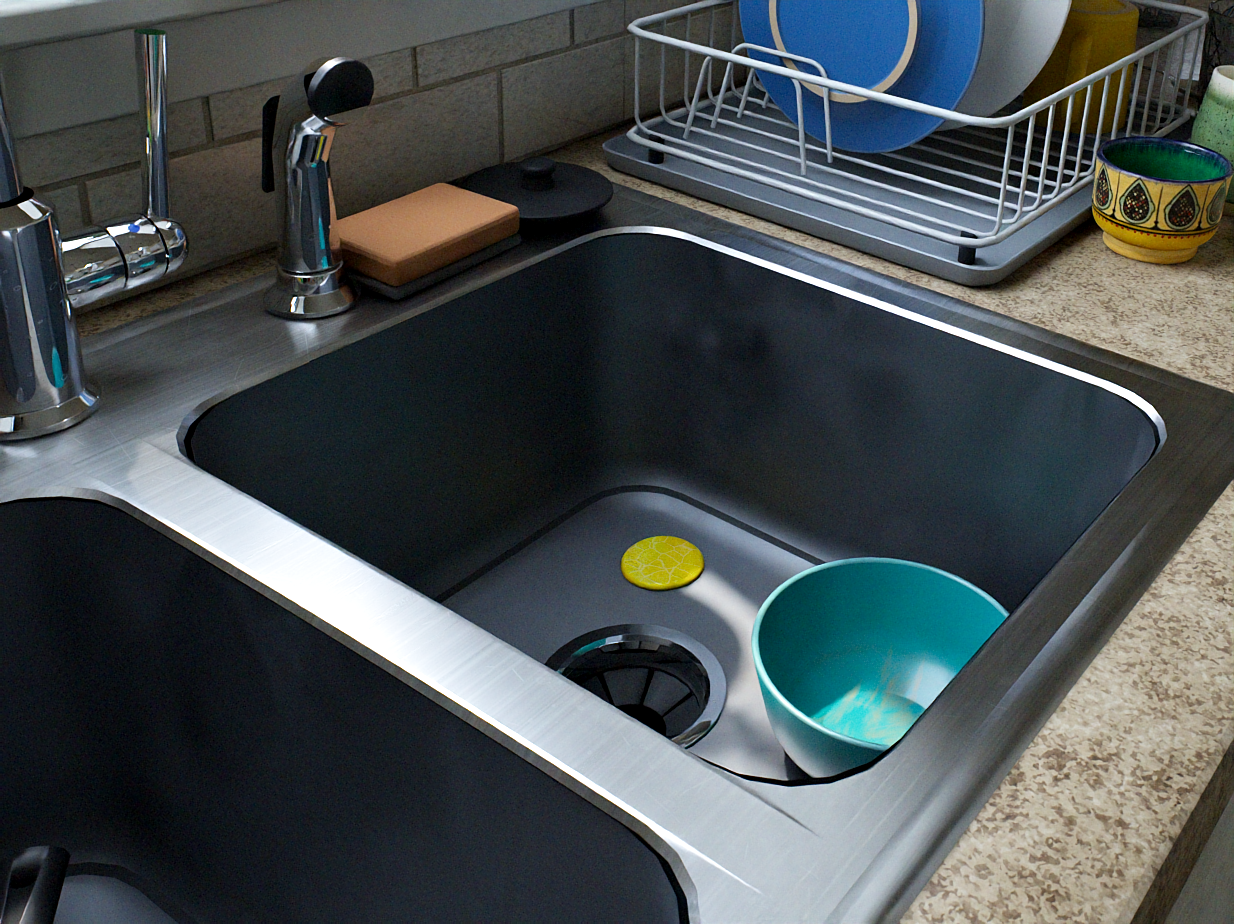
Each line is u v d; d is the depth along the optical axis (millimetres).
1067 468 820
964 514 871
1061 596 615
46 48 740
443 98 976
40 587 662
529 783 519
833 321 893
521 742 521
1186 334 859
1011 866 486
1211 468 714
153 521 634
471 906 558
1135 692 567
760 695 835
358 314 817
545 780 513
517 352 906
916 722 544
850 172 1070
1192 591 628
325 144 782
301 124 763
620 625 883
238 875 659
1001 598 870
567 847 514
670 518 985
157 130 716
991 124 867
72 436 690
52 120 753
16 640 666
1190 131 1197
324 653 577
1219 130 1014
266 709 613
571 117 1091
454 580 897
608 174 1048
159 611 646
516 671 554
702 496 991
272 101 788
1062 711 554
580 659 862
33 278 667
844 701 823
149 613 651
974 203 1026
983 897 474
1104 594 615
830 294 889
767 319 925
